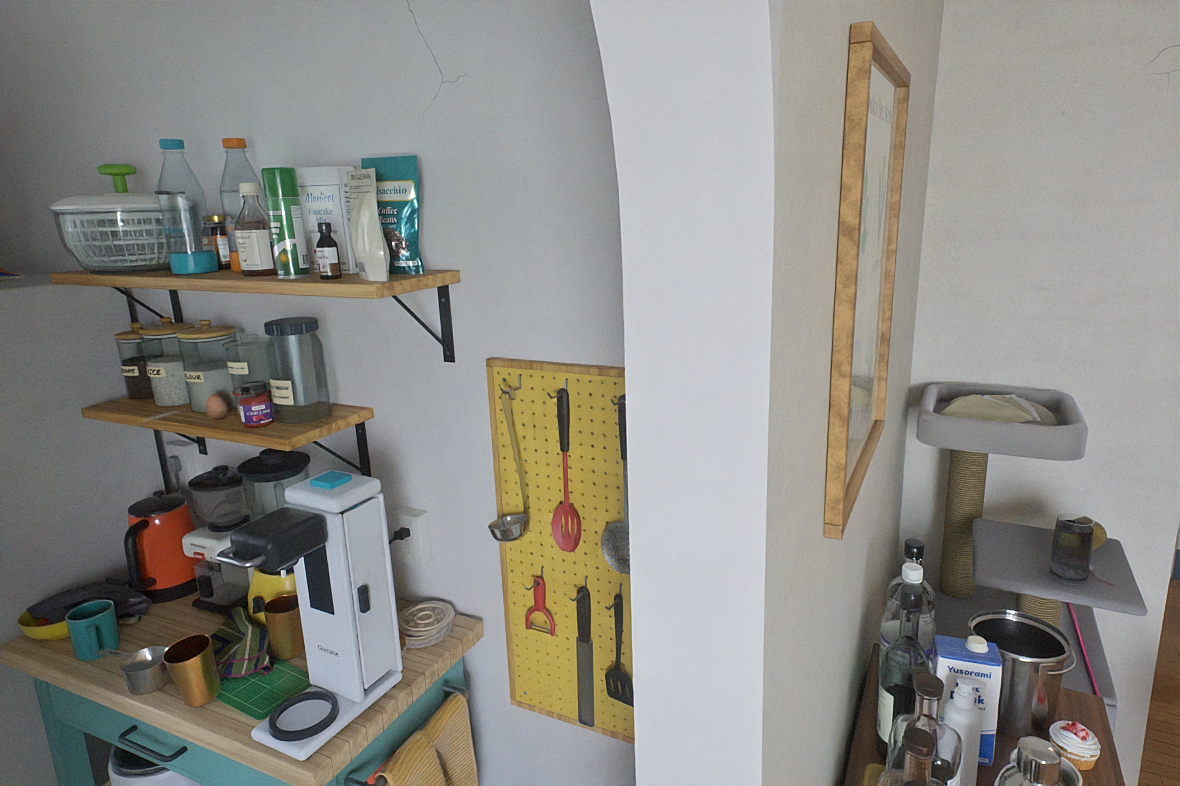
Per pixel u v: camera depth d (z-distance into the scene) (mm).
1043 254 1894
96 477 1847
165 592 1778
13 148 2007
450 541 1652
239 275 1492
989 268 1954
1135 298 1835
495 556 1602
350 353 1648
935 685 1012
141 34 1690
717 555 616
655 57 513
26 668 1593
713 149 528
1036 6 1784
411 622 1603
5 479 1679
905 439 2126
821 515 844
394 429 1645
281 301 1705
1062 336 1920
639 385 610
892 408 1620
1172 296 1803
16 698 1743
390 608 1387
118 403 1770
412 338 1557
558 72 1265
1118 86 1753
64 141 1906
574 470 1426
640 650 676
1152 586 1972
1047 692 1239
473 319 1473
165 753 1490
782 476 632
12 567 1708
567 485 1415
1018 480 2049
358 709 1341
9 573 1704
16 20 1868
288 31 1503
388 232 1391
